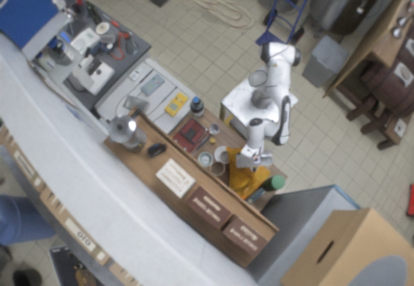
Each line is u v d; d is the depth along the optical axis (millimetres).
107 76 1912
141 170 1032
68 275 2366
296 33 2801
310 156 2743
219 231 984
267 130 1380
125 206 483
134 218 463
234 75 2932
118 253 448
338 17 2343
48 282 2427
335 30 2548
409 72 1941
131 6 3159
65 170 480
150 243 453
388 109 2295
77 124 895
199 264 532
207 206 897
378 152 2750
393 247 602
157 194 1013
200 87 2901
